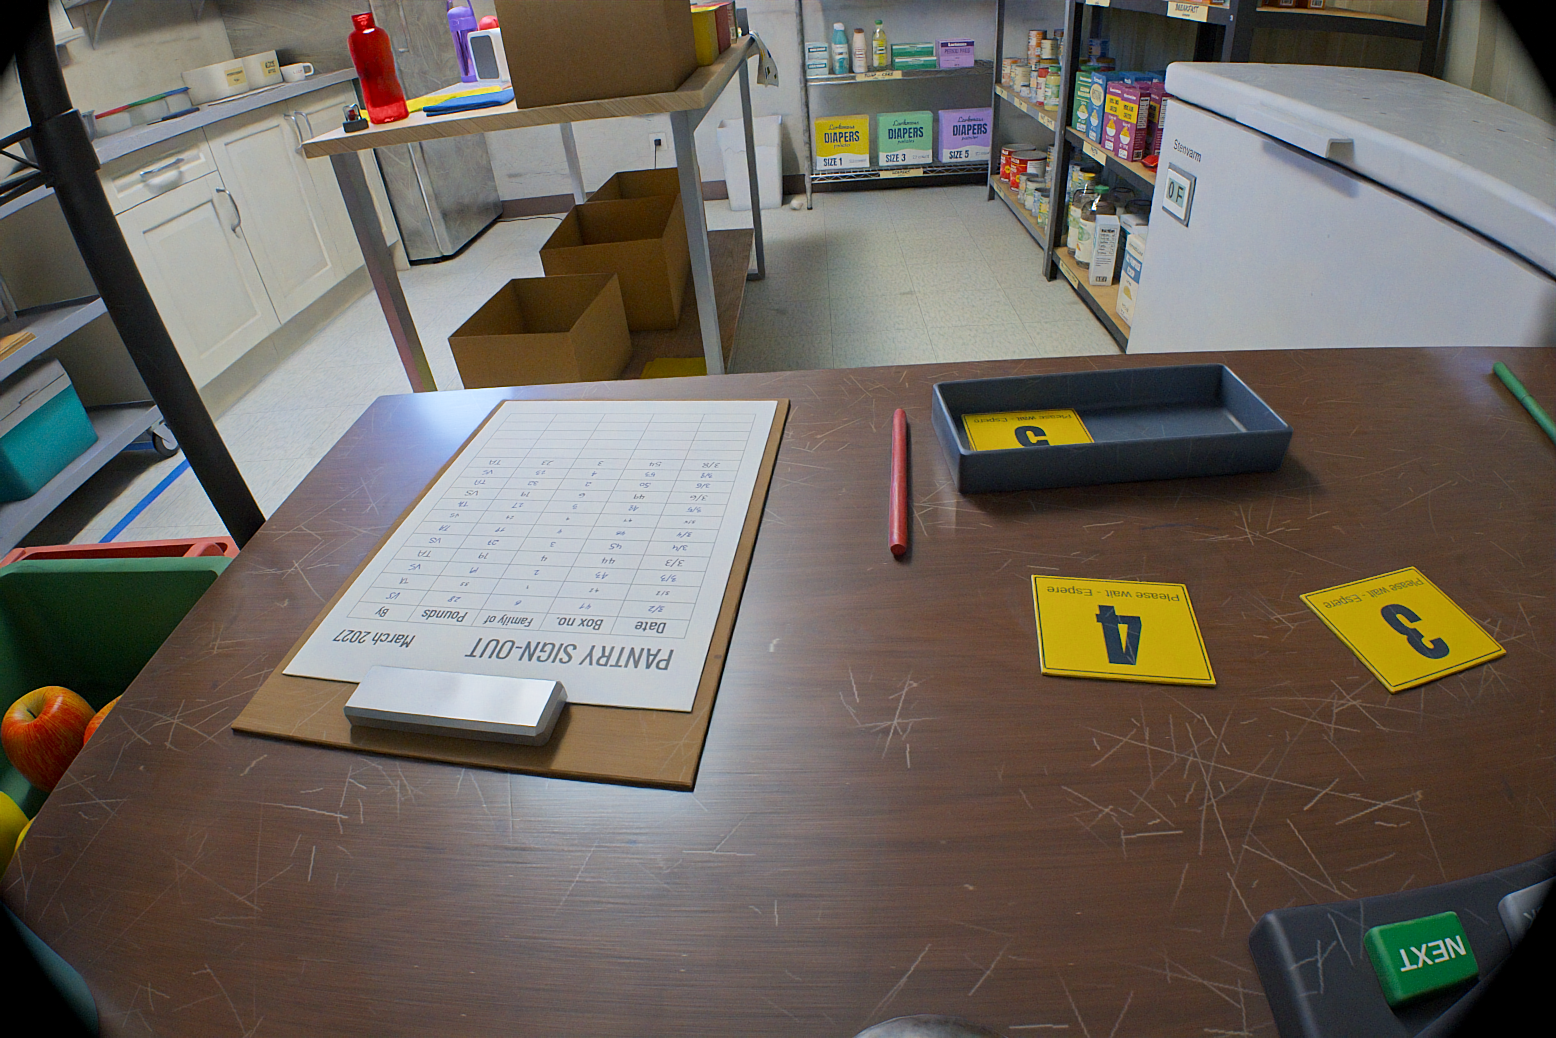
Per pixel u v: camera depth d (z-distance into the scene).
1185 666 0.324
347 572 0.431
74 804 0.303
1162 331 1.433
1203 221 1.234
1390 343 0.802
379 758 0.321
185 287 2.121
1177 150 1.303
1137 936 0.237
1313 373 0.529
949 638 0.354
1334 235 0.888
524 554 0.424
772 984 0.237
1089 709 0.314
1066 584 0.373
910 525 0.425
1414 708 0.293
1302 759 0.282
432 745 0.322
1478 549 0.365
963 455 0.428
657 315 2.055
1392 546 0.374
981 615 0.364
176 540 1.335
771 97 3.648
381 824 0.294
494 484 0.486
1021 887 0.255
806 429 0.519
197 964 0.245
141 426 2.016
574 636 0.368
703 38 1.522
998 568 0.390
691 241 1.402
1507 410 0.470
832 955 0.243
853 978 0.236
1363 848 0.248
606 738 0.319
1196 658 0.327
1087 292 2.272
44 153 0.332
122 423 2.047
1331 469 0.434
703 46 1.531
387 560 0.429
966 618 0.363
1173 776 0.284
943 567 0.394
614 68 1.217
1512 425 0.455
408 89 3.027
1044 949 0.237
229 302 2.311
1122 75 2.089
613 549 0.421
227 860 0.281
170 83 2.576
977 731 0.311
